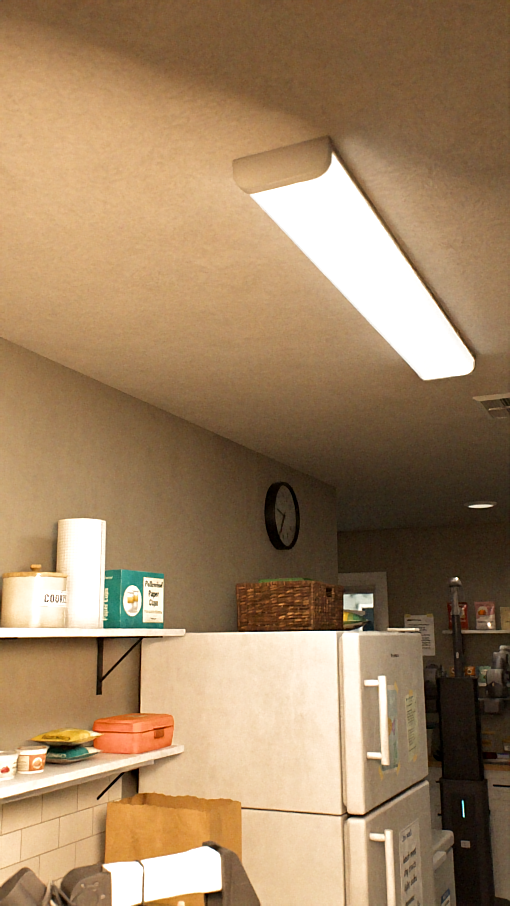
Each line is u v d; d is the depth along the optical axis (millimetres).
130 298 2015
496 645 5921
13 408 2285
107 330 2223
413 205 1595
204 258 1807
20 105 1290
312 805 2349
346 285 1812
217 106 1294
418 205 1596
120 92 1260
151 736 2329
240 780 2448
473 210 1617
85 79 1231
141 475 2831
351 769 2323
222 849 1410
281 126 1346
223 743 2489
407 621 6201
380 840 2297
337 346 2361
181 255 1792
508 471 4190
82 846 2366
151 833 2182
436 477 4331
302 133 1365
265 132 1361
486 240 1740
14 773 1904
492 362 2515
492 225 1677
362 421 3188
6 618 2031
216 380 2662
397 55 1187
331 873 2296
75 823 2348
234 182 1508
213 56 1185
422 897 2700
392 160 1445
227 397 2851
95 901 1296
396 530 6357
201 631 3102
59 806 2294
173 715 2571
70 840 2323
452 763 4713
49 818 2254
